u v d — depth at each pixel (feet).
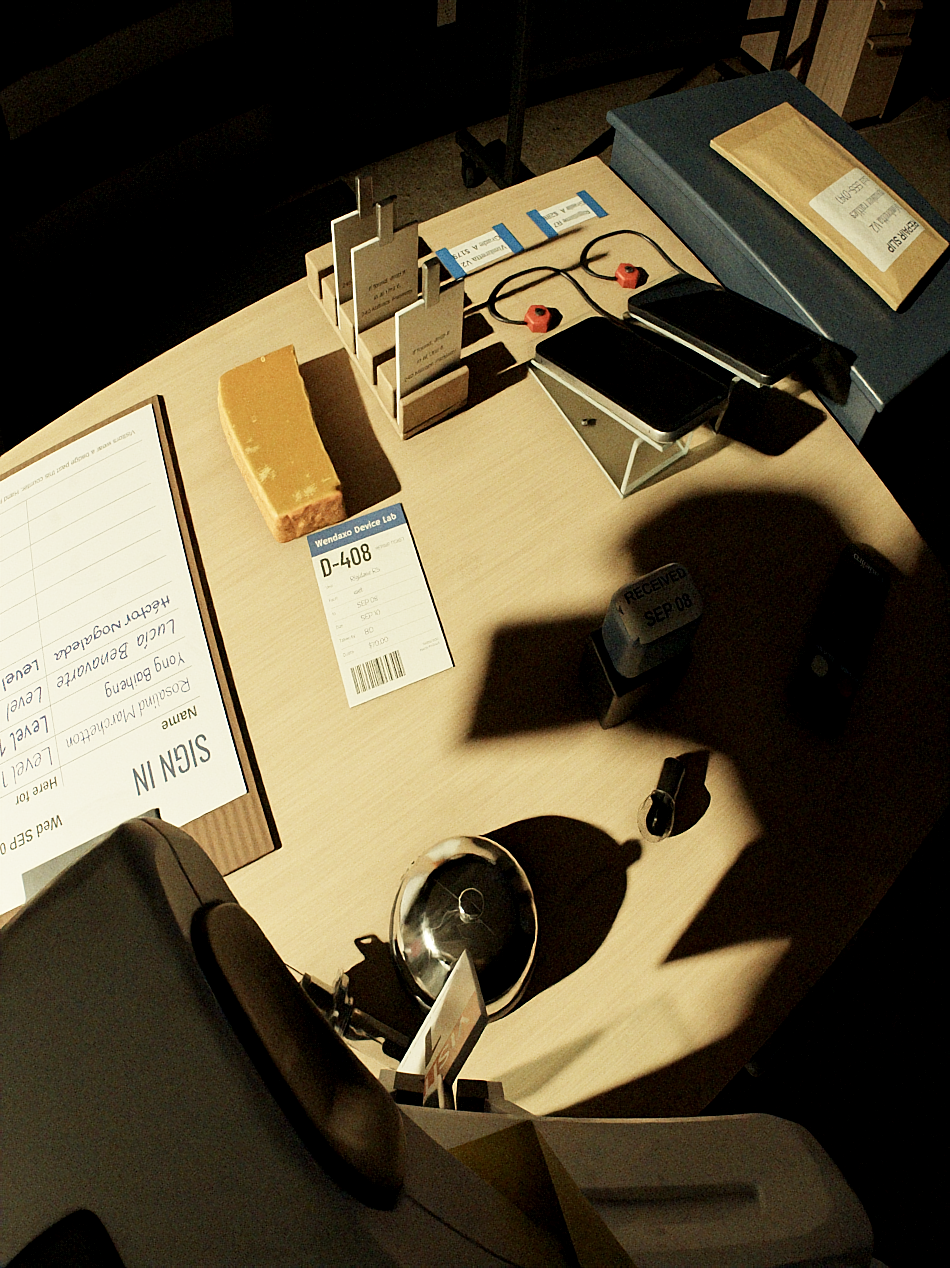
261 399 1.761
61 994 0.207
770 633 1.665
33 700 1.484
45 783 1.410
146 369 1.909
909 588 1.744
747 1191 0.460
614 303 2.092
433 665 1.586
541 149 7.752
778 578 1.729
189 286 6.535
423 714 1.543
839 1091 3.982
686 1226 0.410
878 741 1.562
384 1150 0.222
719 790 1.503
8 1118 0.196
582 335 1.897
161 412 1.834
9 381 6.003
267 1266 0.175
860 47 7.477
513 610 1.654
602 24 7.869
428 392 1.769
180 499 1.722
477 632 1.628
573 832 1.456
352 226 1.750
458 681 1.578
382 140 7.388
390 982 1.320
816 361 1.987
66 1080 0.198
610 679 1.434
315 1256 0.175
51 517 1.682
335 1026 1.168
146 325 6.304
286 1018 0.247
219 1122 0.190
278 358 1.819
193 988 0.206
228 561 1.670
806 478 1.868
